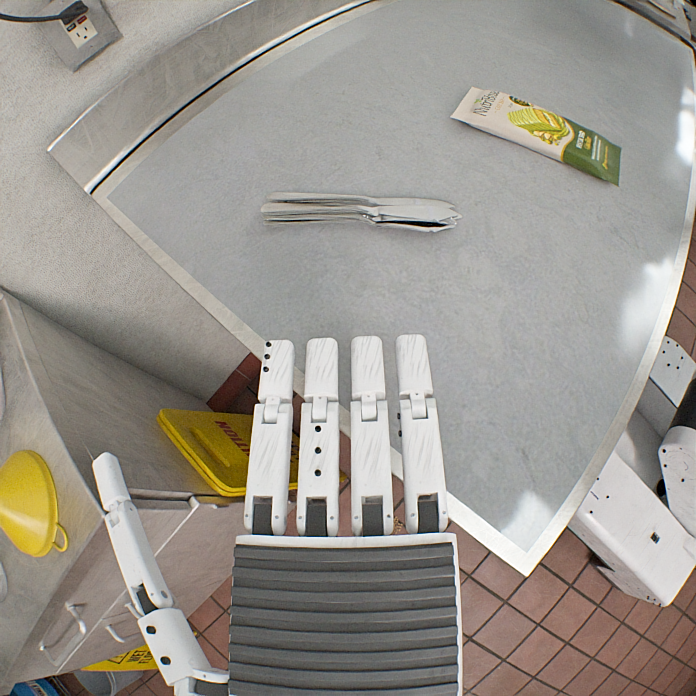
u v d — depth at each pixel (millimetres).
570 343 265
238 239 349
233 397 1235
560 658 786
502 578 934
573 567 894
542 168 322
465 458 254
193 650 106
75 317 595
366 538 121
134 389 667
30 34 208
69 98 342
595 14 468
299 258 329
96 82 358
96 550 299
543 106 354
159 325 795
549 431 249
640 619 752
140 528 147
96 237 541
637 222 286
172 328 834
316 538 122
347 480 1113
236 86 458
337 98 403
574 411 249
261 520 134
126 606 481
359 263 317
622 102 345
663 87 354
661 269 267
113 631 470
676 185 291
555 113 347
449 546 113
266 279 328
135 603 117
